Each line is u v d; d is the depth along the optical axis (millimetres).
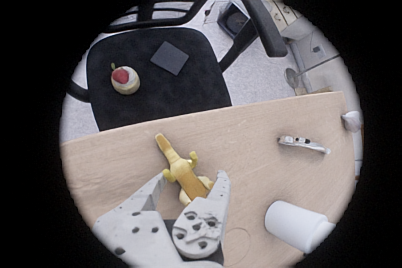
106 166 128
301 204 239
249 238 187
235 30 1142
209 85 497
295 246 147
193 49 483
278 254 209
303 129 257
